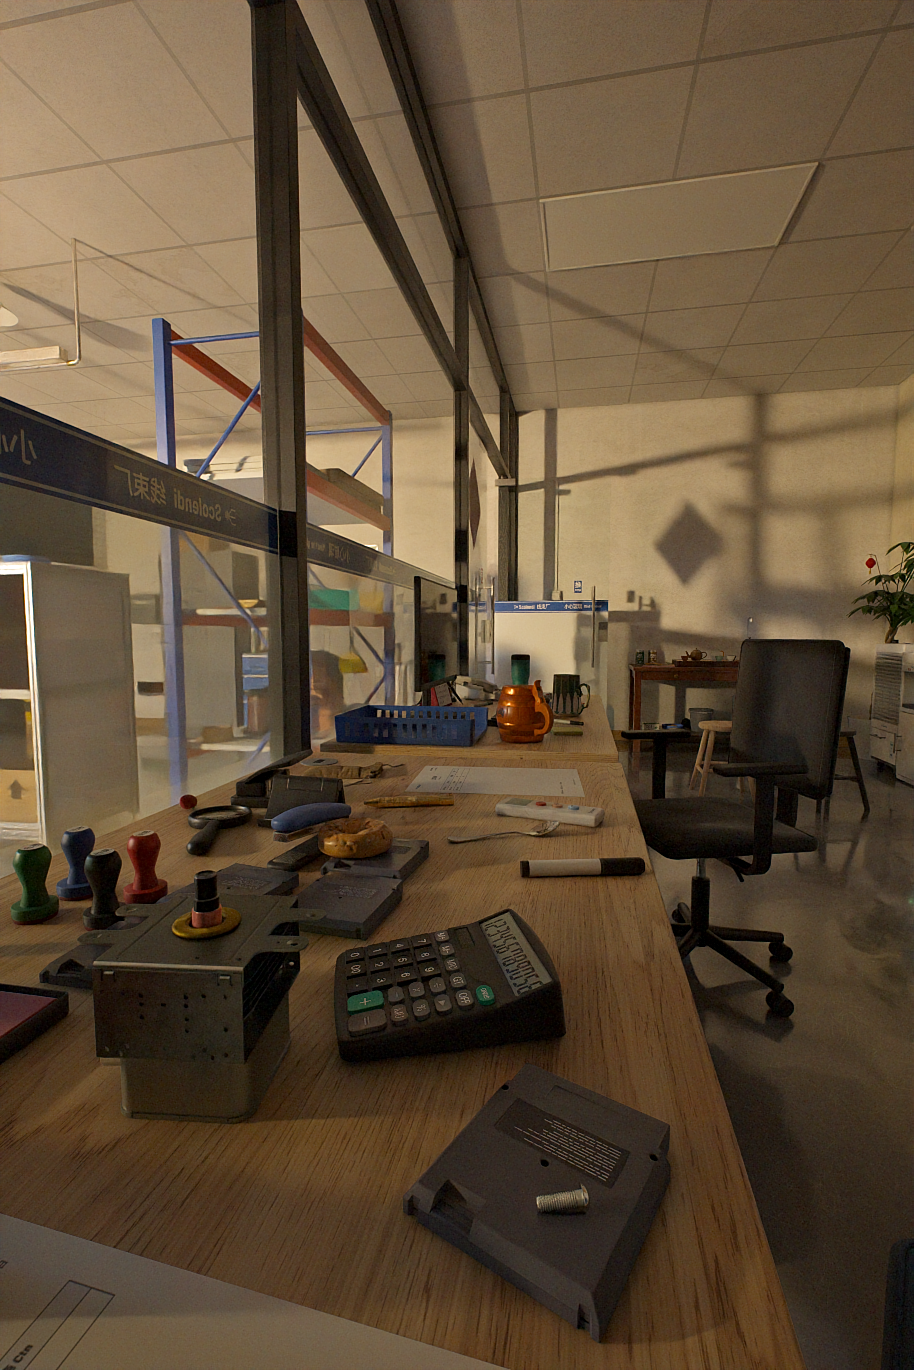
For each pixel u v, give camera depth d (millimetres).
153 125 2571
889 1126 1288
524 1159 303
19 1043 402
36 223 3181
